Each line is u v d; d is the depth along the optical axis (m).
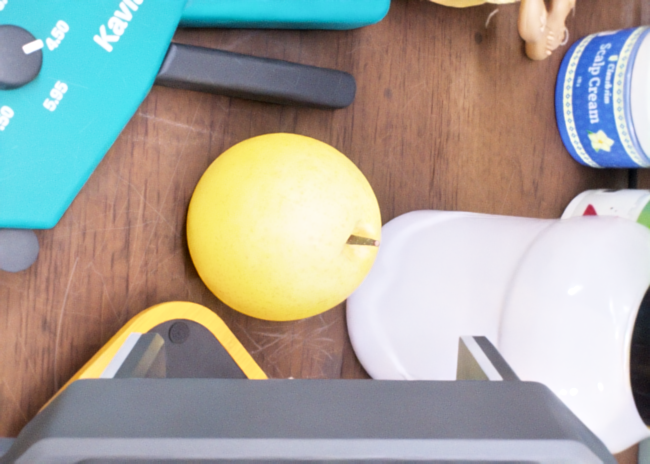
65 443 0.130
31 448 0.131
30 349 0.324
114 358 0.193
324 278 0.318
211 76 0.333
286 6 0.350
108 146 0.297
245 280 0.321
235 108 0.379
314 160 0.323
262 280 0.318
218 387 0.149
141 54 0.302
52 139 0.282
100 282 0.341
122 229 0.346
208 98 0.369
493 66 0.497
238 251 0.317
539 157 0.532
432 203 0.469
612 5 0.577
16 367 0.320
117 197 0.344
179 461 0.129
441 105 0.469
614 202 0.529
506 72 0.505
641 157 0.514
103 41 0.292
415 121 0.456
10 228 0.282
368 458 0.131
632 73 0.495
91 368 0.321
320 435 0.133
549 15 0.475
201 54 0.330
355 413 0.140
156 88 0.353
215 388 0.148
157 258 0.357
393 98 0.444
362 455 0.131
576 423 0.145
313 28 0.388
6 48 0.259
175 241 0.363
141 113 0.349
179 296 0.366
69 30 0.284
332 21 0.373
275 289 0.319
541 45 0.448
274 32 0.391
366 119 0.432
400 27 0.444
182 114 0.361
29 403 0.325
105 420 0.136
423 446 0.132
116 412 0.139
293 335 0.409
